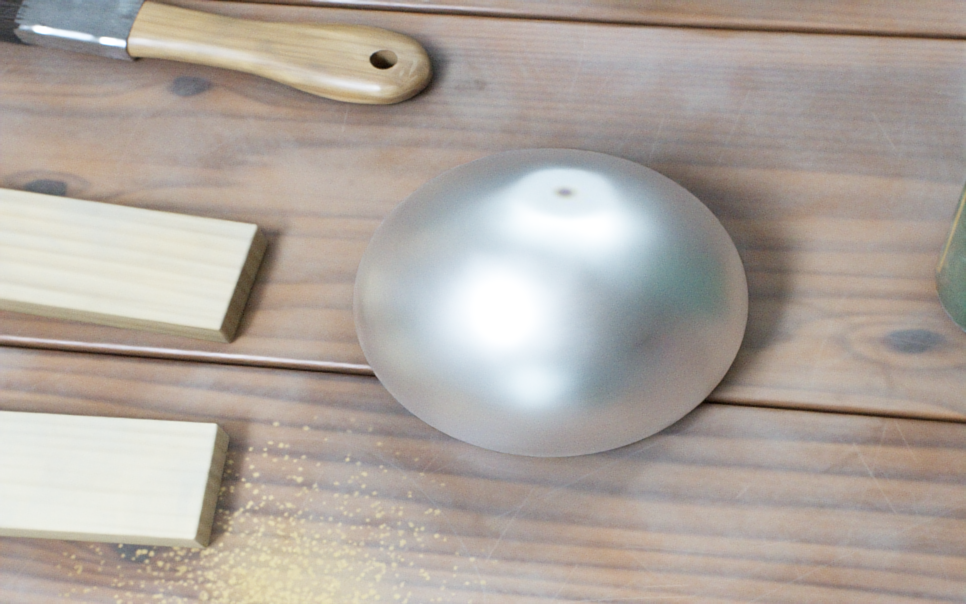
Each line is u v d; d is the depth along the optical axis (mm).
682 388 546
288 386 595
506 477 577
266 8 643
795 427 574
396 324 540
